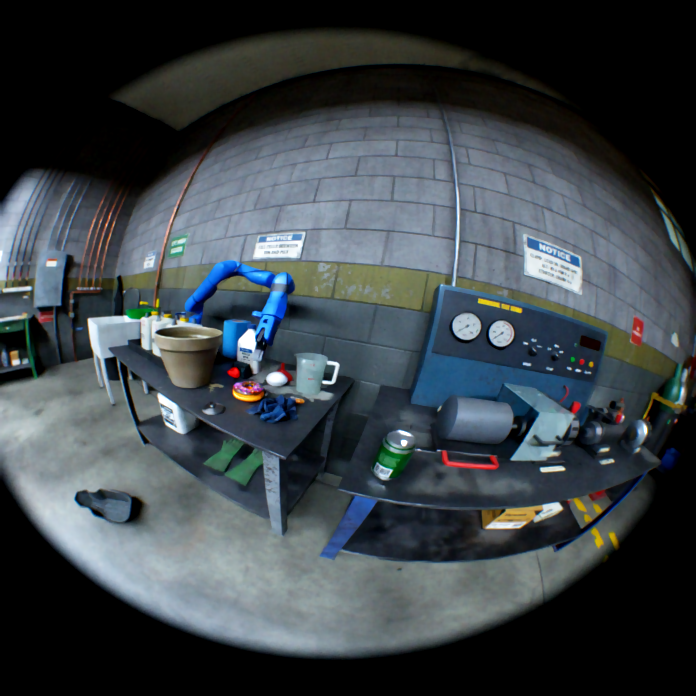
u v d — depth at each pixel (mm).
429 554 374
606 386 500
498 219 634
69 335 1318
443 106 448
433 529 519
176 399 498
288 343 1042
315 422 545
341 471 1084
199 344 541
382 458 329
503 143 447
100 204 1060
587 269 491
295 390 746
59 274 906
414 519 599
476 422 381
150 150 1121
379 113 617
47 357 943
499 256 676
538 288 635
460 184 650
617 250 336
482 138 486
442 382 694
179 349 503
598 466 182
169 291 1334
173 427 959
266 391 696
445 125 491
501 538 347
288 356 1054
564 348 507
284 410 556
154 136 931
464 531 466
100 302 1763
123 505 365
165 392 516
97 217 1144
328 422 1020
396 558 377
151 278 1434
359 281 889
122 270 1747
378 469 333
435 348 685
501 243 659
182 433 960
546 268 595
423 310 830
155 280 1407
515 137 381
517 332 578
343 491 301
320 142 791
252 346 814
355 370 957
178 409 929
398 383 904
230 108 912
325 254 915
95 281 1581
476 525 484
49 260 668
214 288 859
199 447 902
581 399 480
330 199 857
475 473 335
